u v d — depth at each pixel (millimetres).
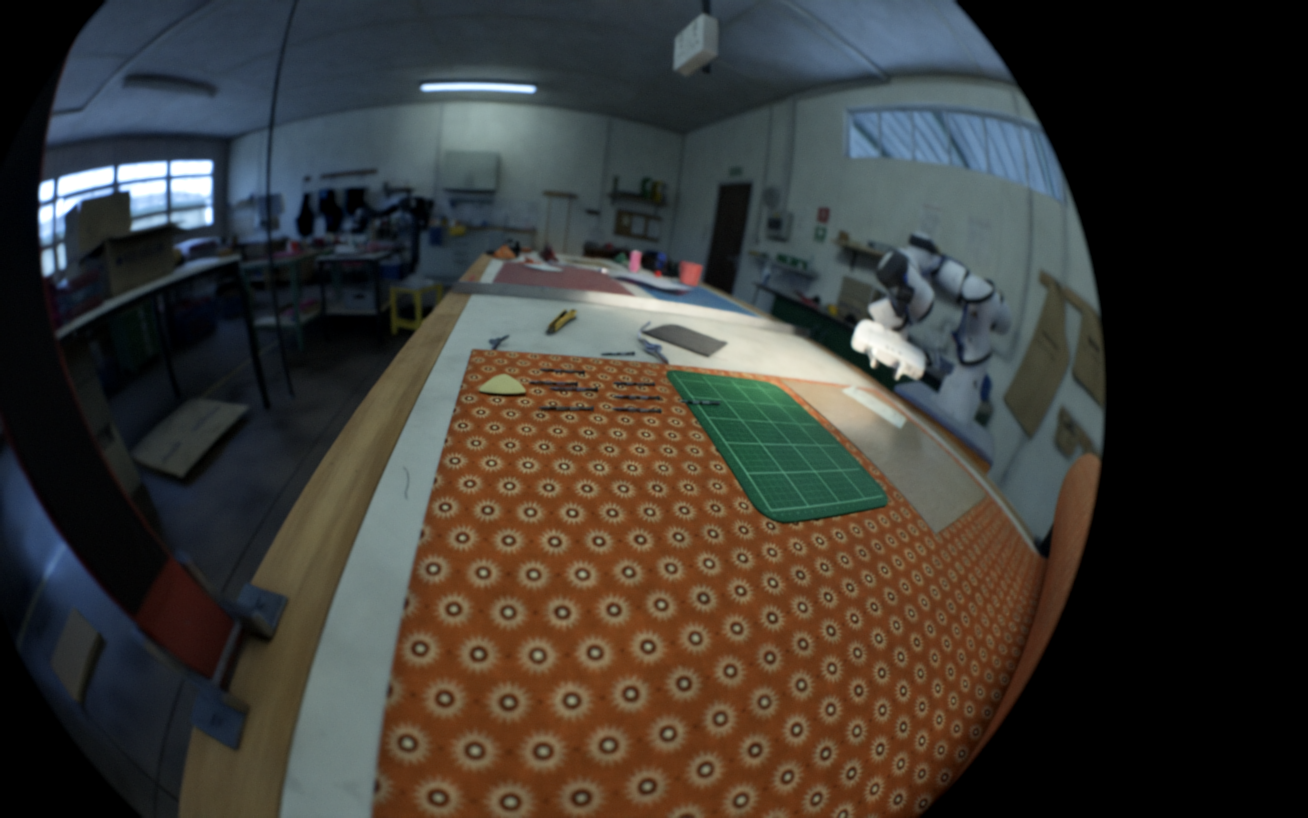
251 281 5263
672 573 196
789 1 770
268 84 2360
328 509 215
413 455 281
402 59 2599
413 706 114
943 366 1050
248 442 1514
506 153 4666
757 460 305
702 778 79
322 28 1582
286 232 4942
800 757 71
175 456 1220
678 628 160
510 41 2325
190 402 1672
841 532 215
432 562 192
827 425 388
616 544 217
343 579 170
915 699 60
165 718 283
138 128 1609
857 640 124
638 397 403
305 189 4630
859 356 1458
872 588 157
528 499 250
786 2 782
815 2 637
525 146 4622
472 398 372
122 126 1269
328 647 131
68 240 495
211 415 1582
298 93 2934
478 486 257
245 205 4521
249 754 62
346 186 4707
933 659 76
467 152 4386
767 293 3045
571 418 355
